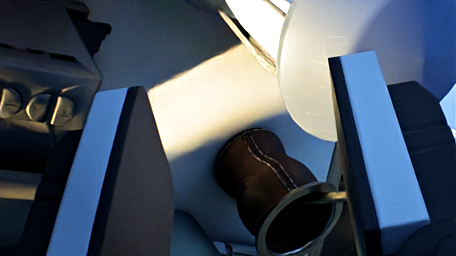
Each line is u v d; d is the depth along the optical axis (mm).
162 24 444
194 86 488
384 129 77
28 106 296
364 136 77
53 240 64
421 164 77
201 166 532
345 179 94
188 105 493
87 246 64
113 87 443
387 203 67
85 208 69
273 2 294
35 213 74
